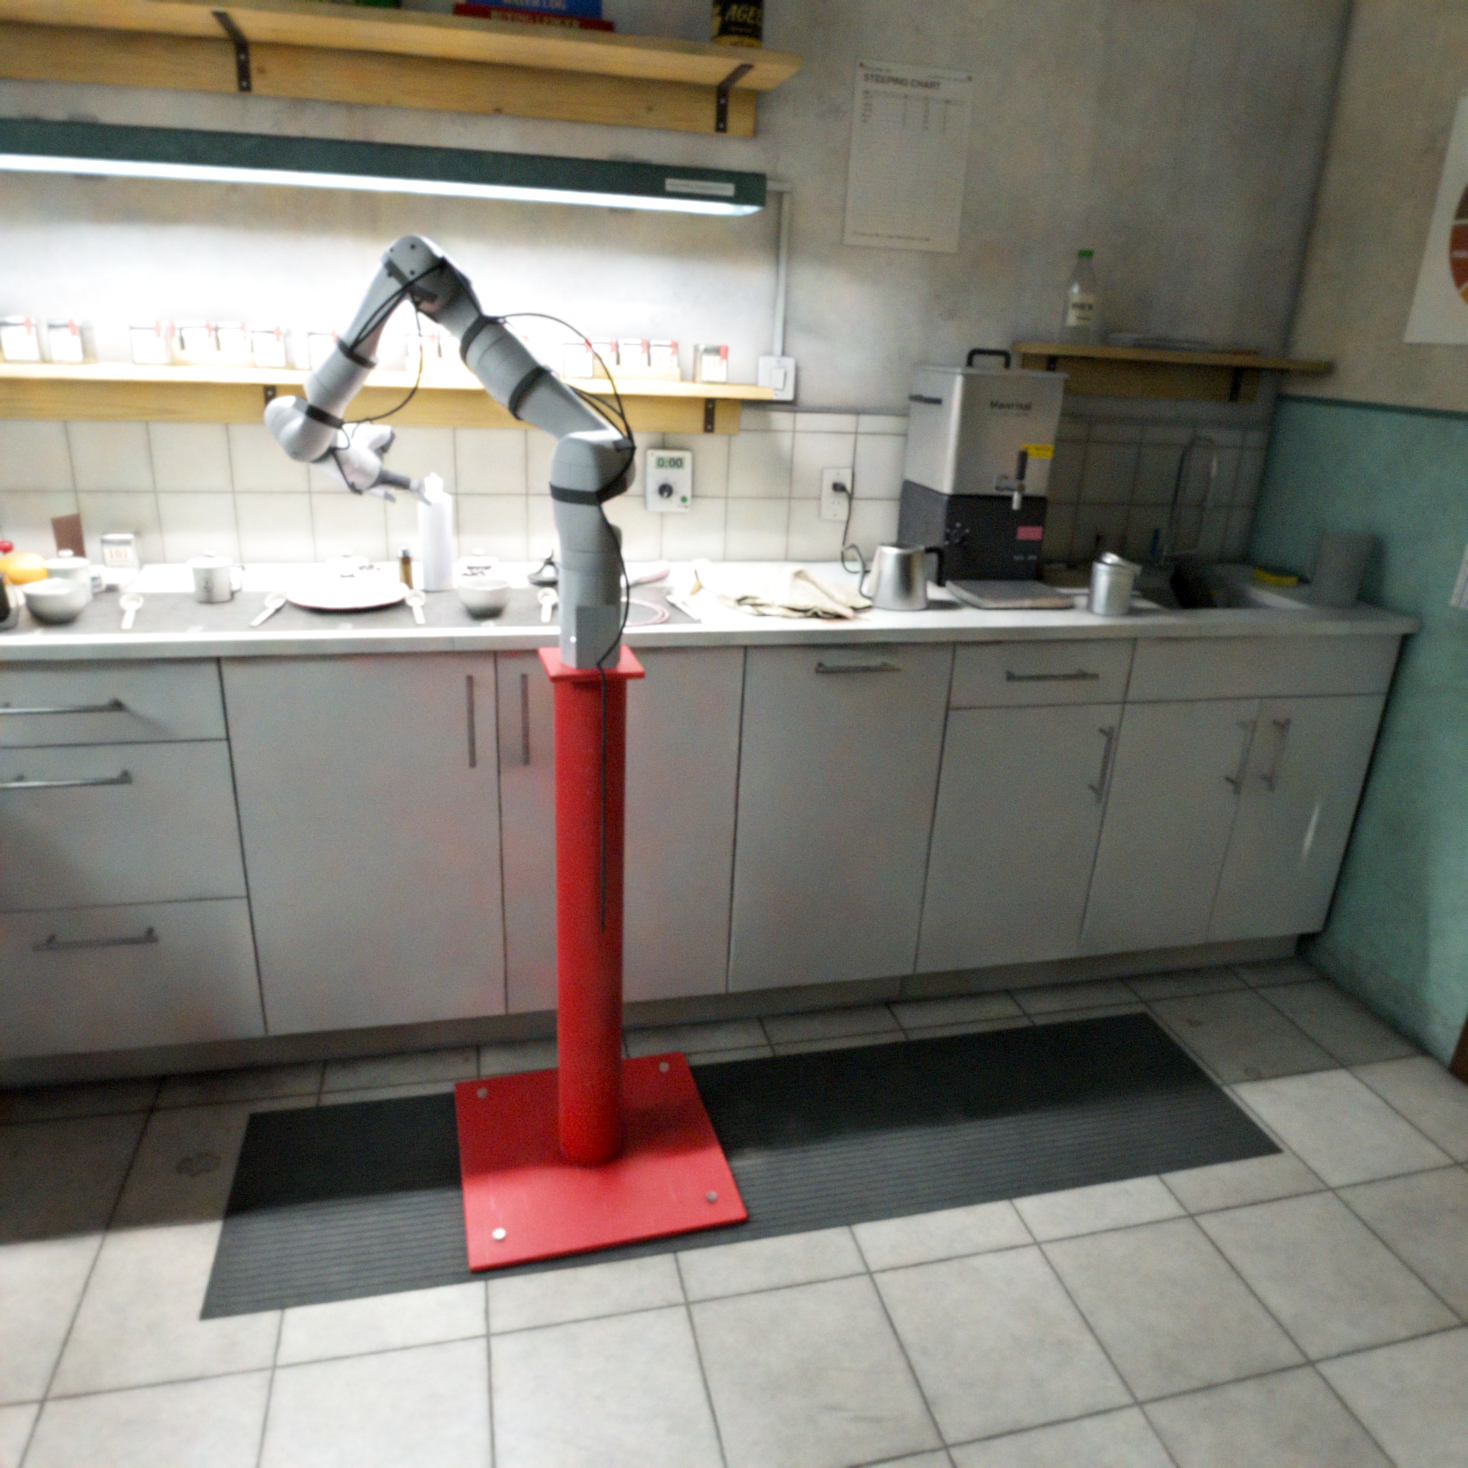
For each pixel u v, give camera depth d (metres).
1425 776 2.296
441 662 1.837
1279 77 2.398
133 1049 2.022
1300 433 2.608
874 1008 2.384
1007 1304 1.652
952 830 2.211
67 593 1.737
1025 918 2.339
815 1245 1.746
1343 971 2.540
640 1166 1.873
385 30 1.817
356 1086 2.054
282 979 1.974
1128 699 2.201
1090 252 2.322
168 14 1.754
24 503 2.097
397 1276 1.642
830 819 2.132
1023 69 2.264
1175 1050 2.281
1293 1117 2.095
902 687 2.066
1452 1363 1.573
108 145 1.607
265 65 1.934
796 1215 1.802
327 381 1.603
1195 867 2.405
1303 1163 1.973
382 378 2.030
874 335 2.391
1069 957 2.409
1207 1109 2.102
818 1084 2.126
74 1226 1.695
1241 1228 1.817
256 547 2.231
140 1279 1.609
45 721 1.716
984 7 2.202
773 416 2.392
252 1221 1.724
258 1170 1.831
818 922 2.212
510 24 1.815
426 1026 2.154
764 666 1.982
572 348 2.105
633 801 2.016
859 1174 1.897
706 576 2.234
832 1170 1.905
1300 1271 1.732
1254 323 2.598
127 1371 1.464
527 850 1.999
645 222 2.198
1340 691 2.328
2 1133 1.877
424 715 1.863
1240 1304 1.666
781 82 2.164
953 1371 1.537
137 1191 1.773
